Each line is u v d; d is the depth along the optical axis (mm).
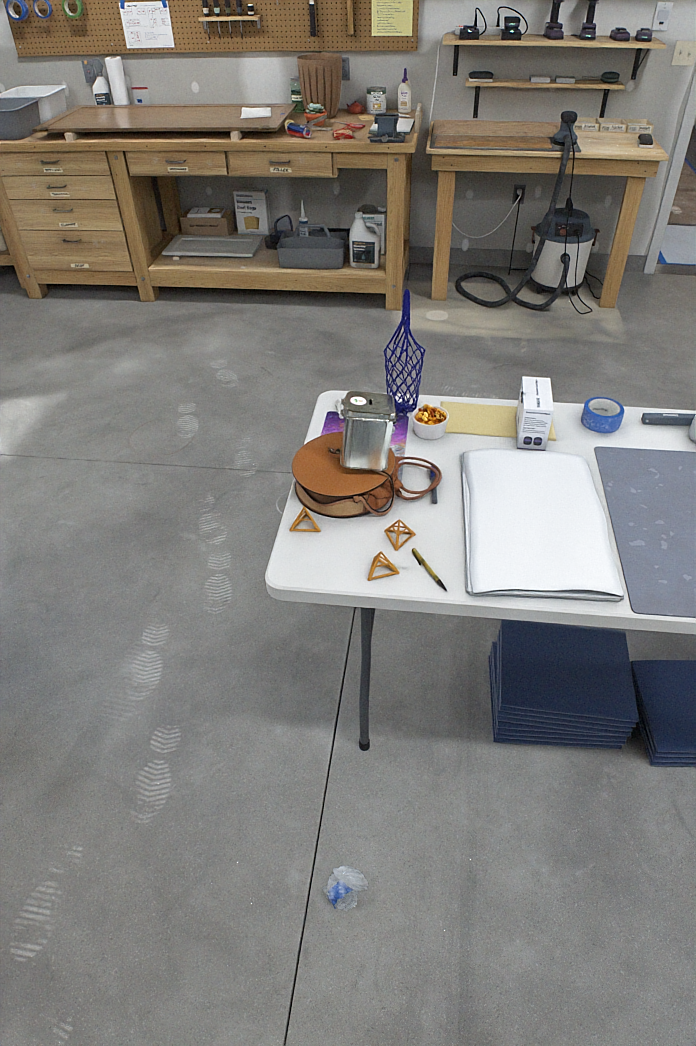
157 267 3967
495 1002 1481
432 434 1752
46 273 4055
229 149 3416
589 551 1430
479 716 2011
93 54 3817
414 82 3752
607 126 3643
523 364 3484
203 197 4327
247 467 2899
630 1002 1473
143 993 1504
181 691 2092
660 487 1611
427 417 1745
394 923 1606
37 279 4089
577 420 1825
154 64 3840
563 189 4032
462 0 3467
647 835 1743
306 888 1668
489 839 1747
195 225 4260
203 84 3884
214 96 3920
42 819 1802
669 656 2152
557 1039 1427
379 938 1582
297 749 1944
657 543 1474
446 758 1915
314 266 3886
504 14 3485
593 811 1794
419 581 1412
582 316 3867
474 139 3477
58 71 3918
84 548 2558
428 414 1759
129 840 1759
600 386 3321
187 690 2094
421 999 1489
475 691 2074
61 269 4007
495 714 1952
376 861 1713
